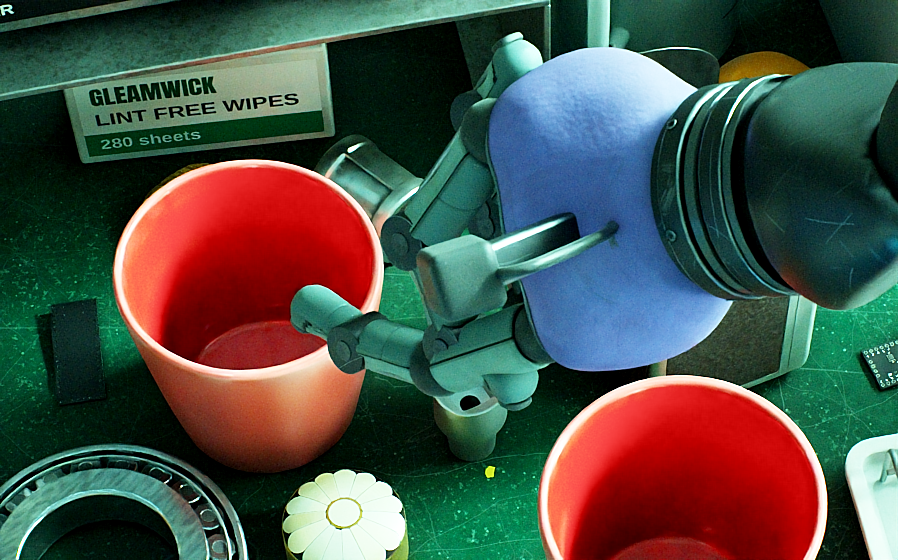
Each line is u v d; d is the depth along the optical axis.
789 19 1.080
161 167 1.039
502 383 0.669
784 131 0.566
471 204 0.660
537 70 0.640
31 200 1.030
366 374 0.967
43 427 0.956
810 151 0.557
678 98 0.621
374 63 1.072
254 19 0.932
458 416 0.903
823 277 0.564
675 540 0.905
